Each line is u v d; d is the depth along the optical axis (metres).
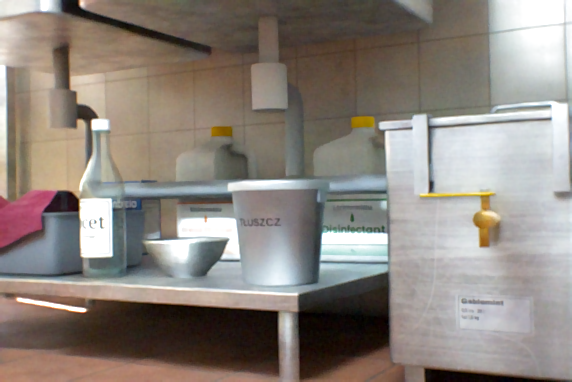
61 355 1.303
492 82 1.531
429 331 1.016
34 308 1.901
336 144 1.457
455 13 1.569
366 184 1.322
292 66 1.763
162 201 1.957
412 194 1.028
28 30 1.397
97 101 2.070
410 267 1.030
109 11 1.270
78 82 2.105
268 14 1.312
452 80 1.572
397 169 1.039
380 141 1.459
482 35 1.541
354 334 1.449
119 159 2.030
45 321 1.686
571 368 0.926
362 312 1.674
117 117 2.034
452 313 1.000
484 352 0.979
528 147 0.951
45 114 2.170
